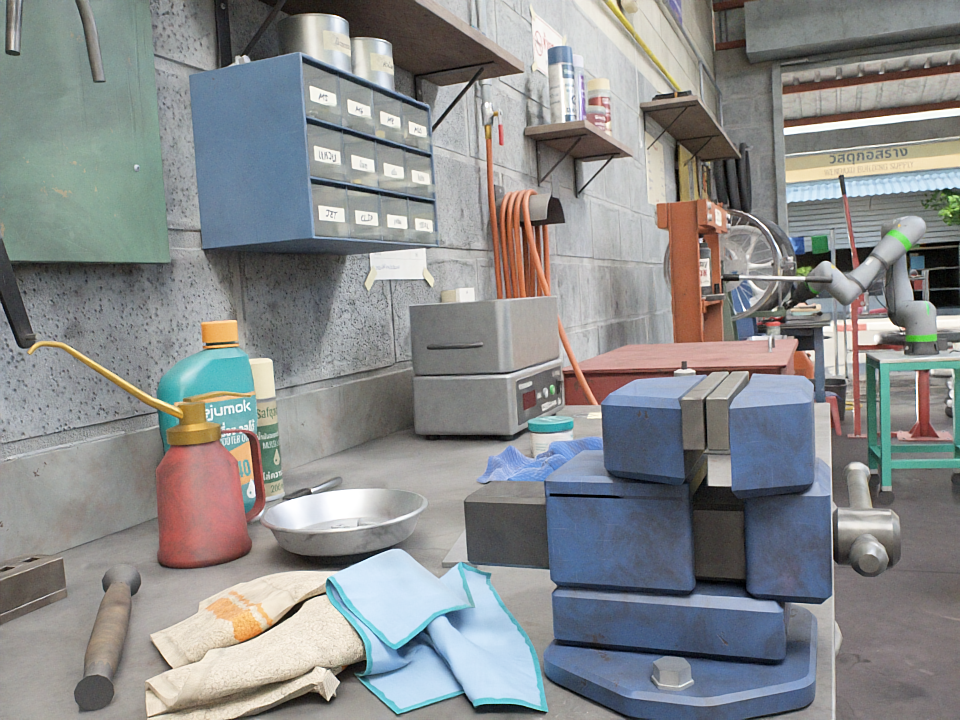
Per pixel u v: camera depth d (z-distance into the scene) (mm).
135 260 875
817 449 1078
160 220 909
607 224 2910
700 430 425
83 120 815
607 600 476
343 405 1298
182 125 992
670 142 4183
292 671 463
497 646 530
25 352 788
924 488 4131
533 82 2209
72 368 838
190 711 452
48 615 637
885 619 2601
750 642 448
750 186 5926
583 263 2622
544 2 2322
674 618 463
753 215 3881
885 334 5312
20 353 783
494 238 1859
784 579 440
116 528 877
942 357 3761
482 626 563
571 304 2479
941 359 3762
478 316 1274
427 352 1312
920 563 3077
